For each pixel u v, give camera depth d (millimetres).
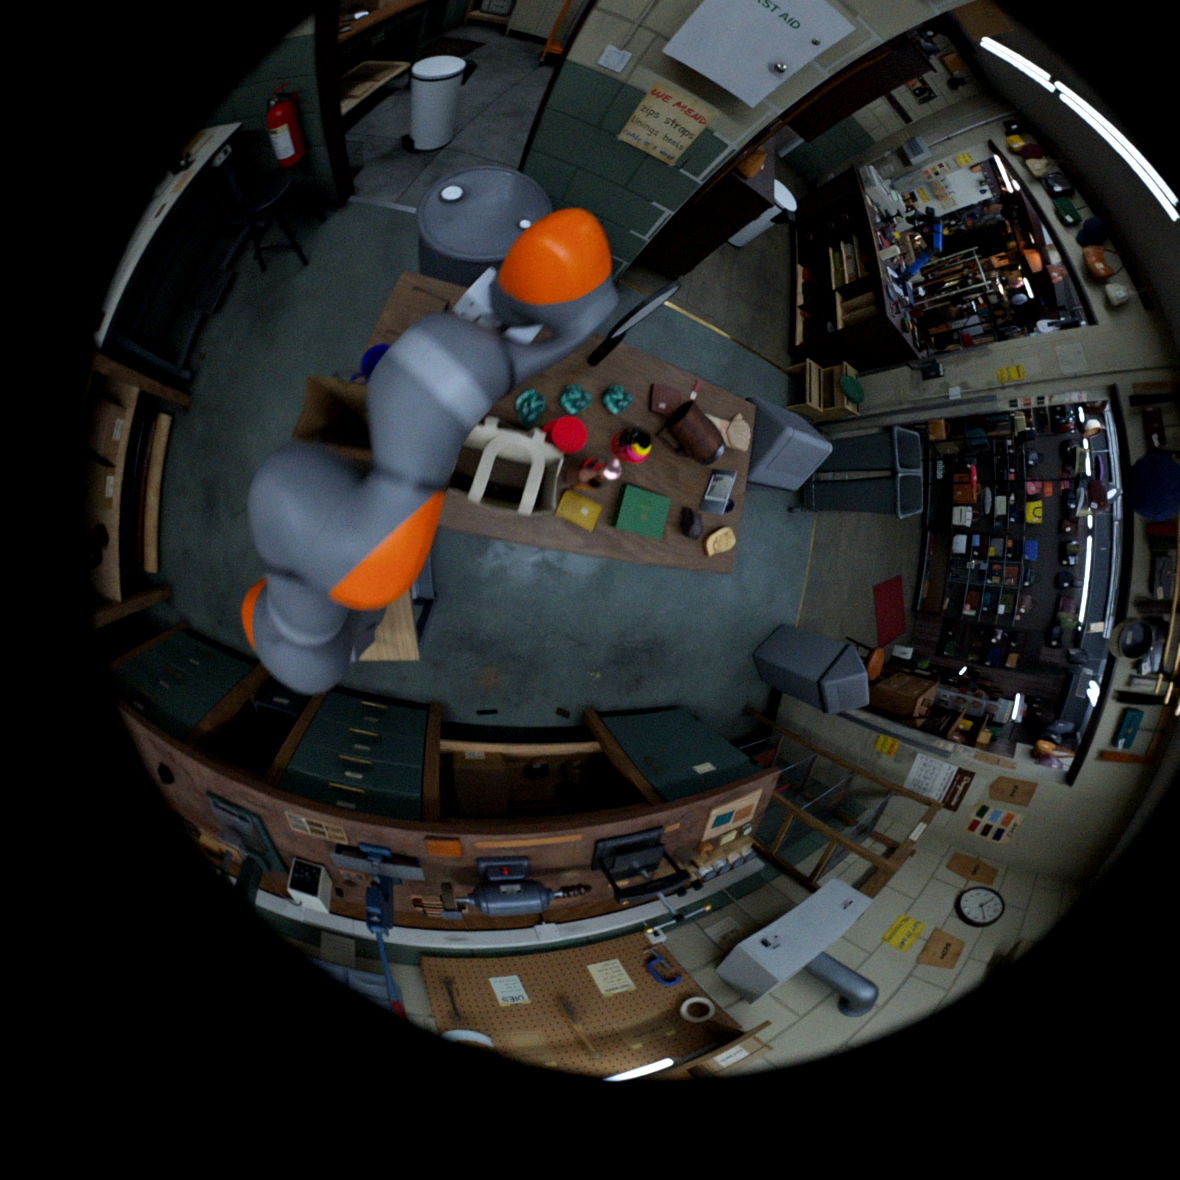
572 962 397
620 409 993
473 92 1199
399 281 670
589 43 455
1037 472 2936
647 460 1057
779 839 1094
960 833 828
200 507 643
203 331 565
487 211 805
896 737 1500
